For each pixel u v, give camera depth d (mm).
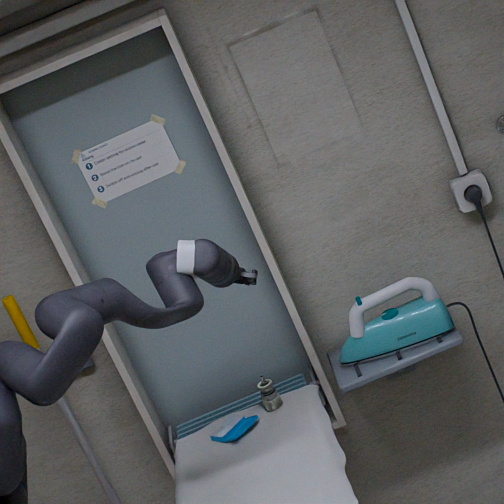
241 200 2639
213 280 2382
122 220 2733
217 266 2321
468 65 2726
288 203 2776
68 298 2168
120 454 2921
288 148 2736
